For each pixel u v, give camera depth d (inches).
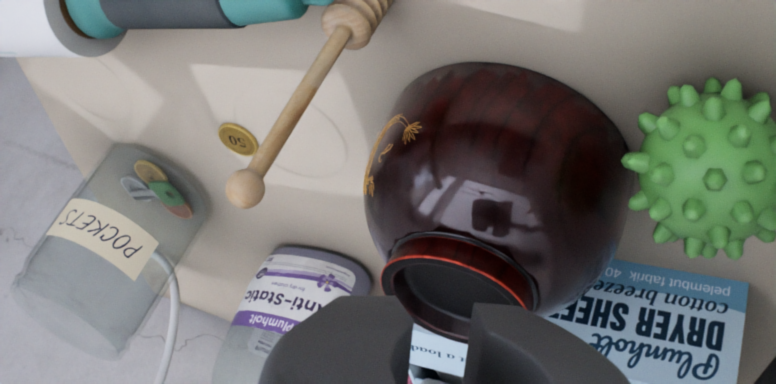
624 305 13.48
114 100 16.69
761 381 17.96
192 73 14.73
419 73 12.32
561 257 10.77
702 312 12.99
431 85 11.71
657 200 9.34
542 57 11.04
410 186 11.02
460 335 12.22
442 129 10.91
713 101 8.81
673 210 9.24
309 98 9.86
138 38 14.50
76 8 11.62
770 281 12.87
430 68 12.14
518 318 6.81
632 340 12.98
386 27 11.79
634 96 10.91
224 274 21.92
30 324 25.95
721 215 8.89
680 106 9.39
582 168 10.68
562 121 10.83
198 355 24.79
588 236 10.82
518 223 10.48
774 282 12.85
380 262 17.74
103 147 18.69
